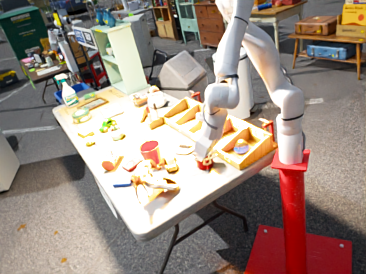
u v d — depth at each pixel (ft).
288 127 3.803
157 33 26.407
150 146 5.033
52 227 7.840
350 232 5.863
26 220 8.316
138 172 4.095
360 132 8.501
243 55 9.493
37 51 16.191
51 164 10.726
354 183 6.921
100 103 7.748
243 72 9.714
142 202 4.187
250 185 7.603
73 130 6.794
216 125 3.182
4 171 9.915
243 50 9.714
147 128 6.092
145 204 4.139
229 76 2.907
